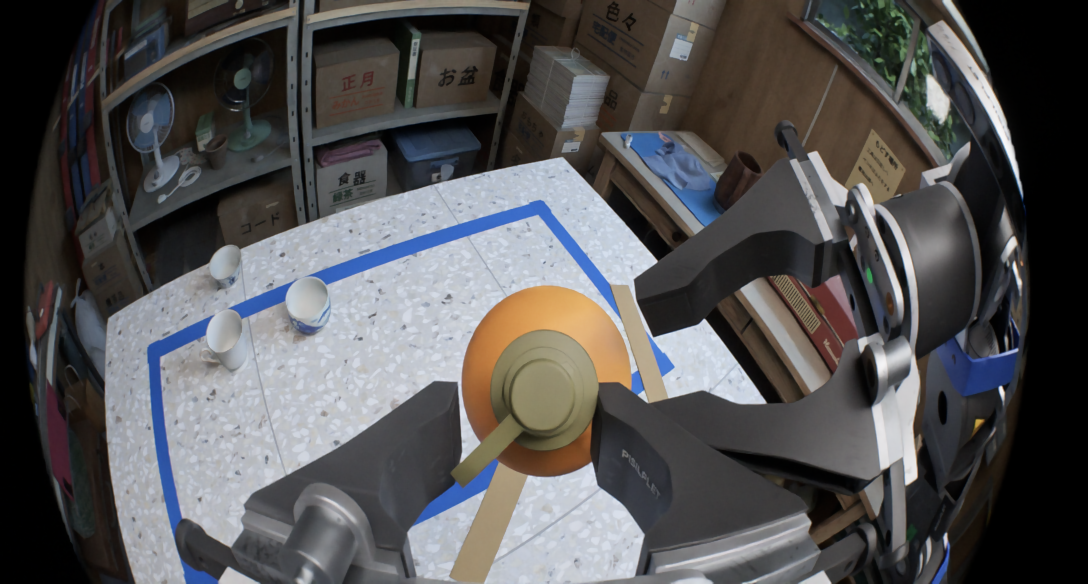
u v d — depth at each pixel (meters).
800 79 1.064
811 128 1.090
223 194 1.361
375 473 0.091
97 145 0.765
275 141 1.360
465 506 0.560
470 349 0.186
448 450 0.126
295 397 0.581
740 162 1.067
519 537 0.549
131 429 0.400
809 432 0.093
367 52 1.319
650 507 0.103
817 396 0.096
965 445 0.085
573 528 0.573
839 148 1.013
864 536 0.058
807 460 0.089
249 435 0.514
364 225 0.840
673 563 0.065
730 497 0.079
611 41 1.374
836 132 1.004
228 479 0.457
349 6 1.109
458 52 1.496
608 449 0.124
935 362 0.117
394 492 0.100
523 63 1.756
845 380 0.092
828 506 1.071
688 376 0.804
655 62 1.254
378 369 0.657
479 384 0.176
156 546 0.311
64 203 0.612
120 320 0.498
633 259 0.978
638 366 0.786
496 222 0.938
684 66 1.332
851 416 0.086
